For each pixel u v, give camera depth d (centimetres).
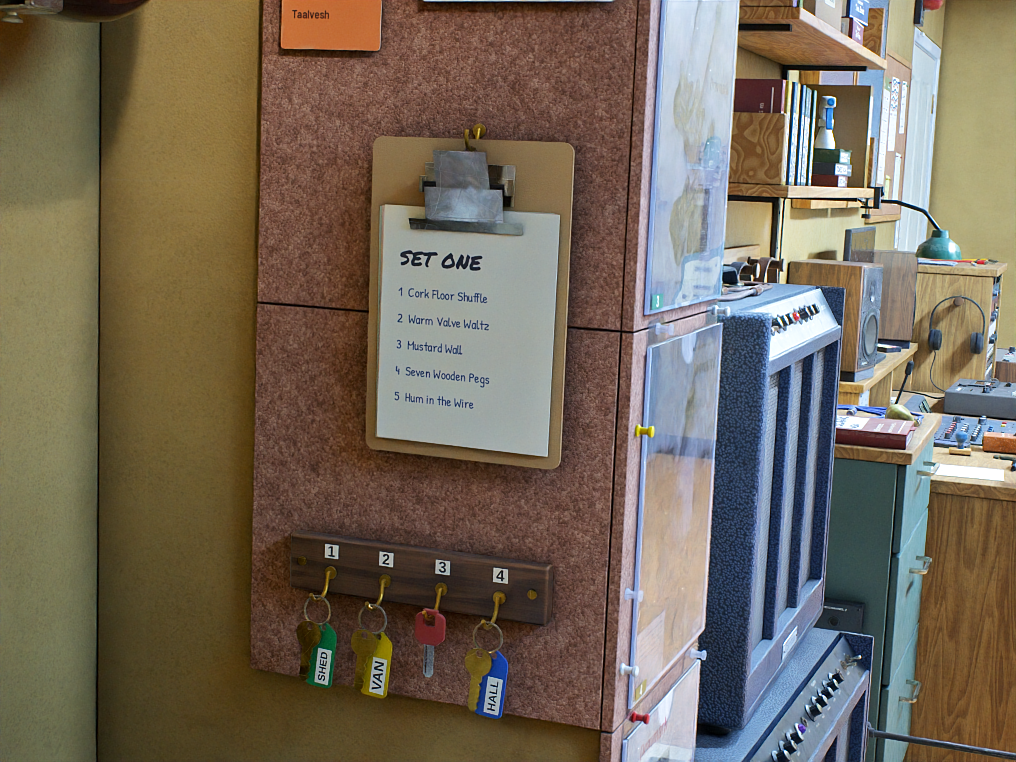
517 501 115.8
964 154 725.2
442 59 114.0
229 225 123.4
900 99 589.4
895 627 314.8
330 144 118.2
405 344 115.8
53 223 122.5
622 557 113.4
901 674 335.4
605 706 115.2
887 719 316.0
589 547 114.1
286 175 119.9
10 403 119.6
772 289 221.1
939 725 370.6
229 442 125.7
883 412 355.2
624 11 108.6
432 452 116.4
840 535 312.7
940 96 726.2
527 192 111.1
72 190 124.4
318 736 125.8
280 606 124.5
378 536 120.5
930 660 369.6
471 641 118.6
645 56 108.4
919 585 356.9
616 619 114.1
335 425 120.8
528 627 116.7
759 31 288.2
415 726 122.4
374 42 115.3
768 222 384.2
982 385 483.1
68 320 125.4
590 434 113.1
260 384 122.9
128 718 132.5
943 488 362.9
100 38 126.1
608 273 111.2
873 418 327.5
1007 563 360.5
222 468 126.2
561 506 114.6
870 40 383.0
